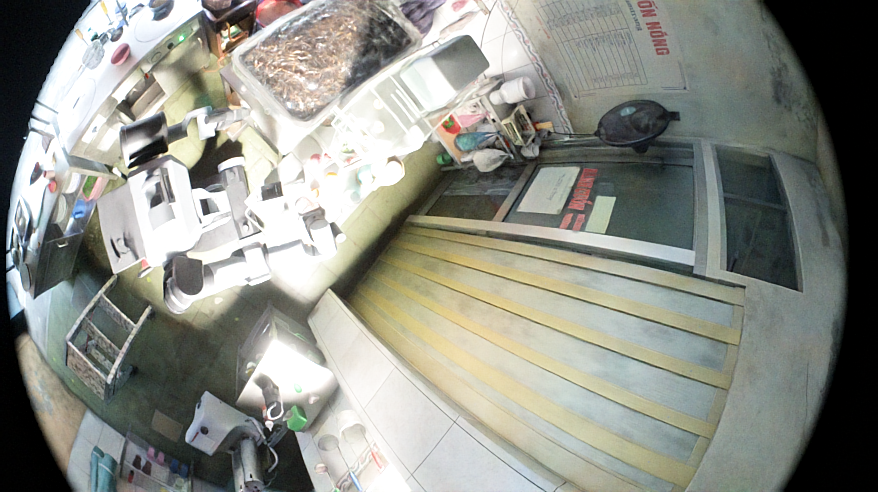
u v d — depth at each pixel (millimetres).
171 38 513
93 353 619
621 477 452
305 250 856
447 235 1804
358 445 1096
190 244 489
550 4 851
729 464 186
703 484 220
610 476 472
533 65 1292
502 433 796
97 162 582
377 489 868
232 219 1390
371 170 1182
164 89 808
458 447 689
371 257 2226
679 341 579
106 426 644
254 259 720
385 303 1754
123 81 398
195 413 1297
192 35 645
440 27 1391
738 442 204
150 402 1110
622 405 607
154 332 1187
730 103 497
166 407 1216
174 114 1048
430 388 941
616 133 952
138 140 310
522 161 1721
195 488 1159
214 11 647
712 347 469
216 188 959
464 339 1204
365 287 2061
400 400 944
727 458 206
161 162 384
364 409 1017
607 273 924
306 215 938
